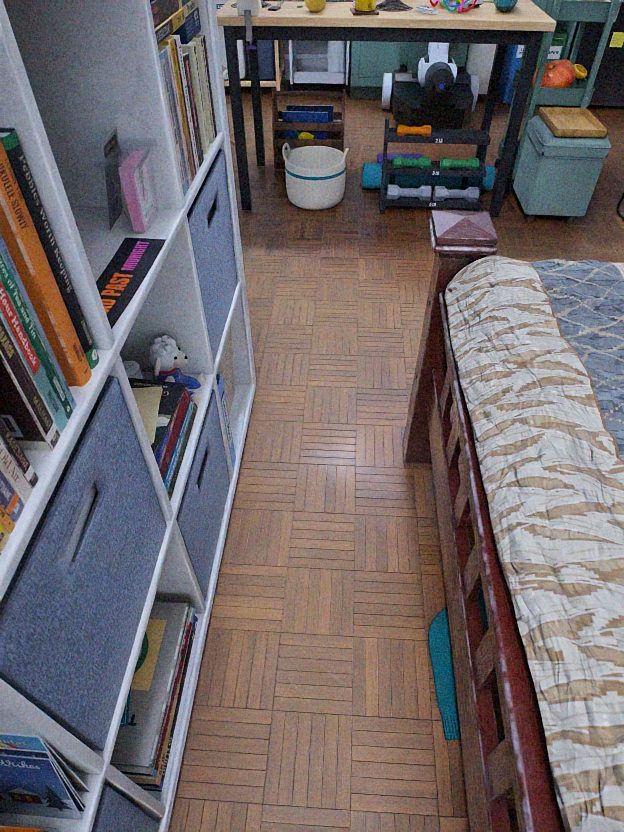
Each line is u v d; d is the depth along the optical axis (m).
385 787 0.944
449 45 3.284
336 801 0.930
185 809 0.921
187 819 0.911
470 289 0.958
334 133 2.618
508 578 0.597
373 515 1.335
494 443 0.713
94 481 0.584
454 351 0.897
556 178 2.219
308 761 0.972
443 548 0.993
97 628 0.611
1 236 0.417
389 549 1.270
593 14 2.083
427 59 3.016
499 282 0.911
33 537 0.522
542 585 0.563
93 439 0.577
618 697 0.463
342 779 0.953
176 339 1.046
